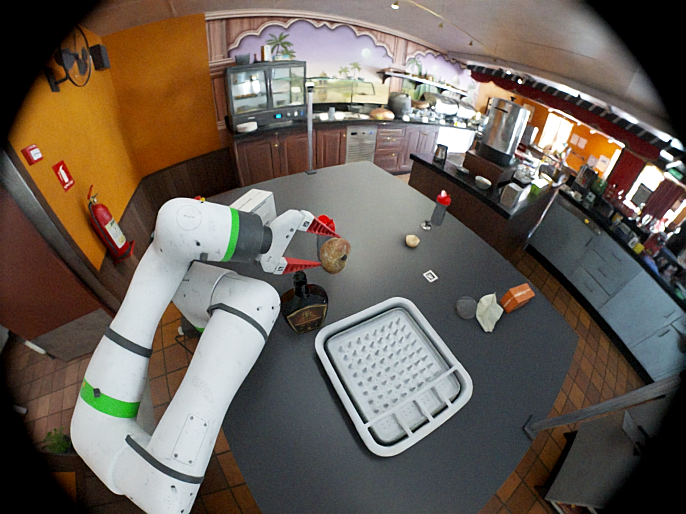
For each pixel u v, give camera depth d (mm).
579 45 580
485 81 2786
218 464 753
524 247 2095
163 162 1892
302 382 521
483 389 500
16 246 336
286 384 514
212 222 311
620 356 1057
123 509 259
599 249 1230
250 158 1866
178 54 1180
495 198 989
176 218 264
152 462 154
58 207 517
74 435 121
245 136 1656
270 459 372
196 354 313
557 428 809
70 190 613
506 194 912
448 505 284
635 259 883
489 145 1030
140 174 1764
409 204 1150
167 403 924
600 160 3040
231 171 2520
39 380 613
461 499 289
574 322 1423
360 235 938
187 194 2348
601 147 2861
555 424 307
